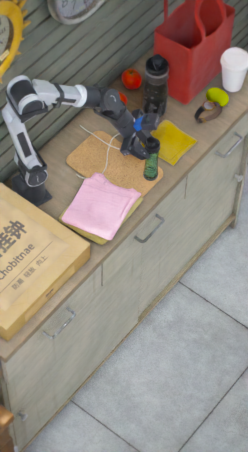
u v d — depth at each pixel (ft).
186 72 10.055
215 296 12.257
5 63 8.446
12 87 8.663
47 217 9.369
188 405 11.458
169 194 10.092
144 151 9.508
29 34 8.821
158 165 10.003
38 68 9.254
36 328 9.002
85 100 8.947
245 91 10.564
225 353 11.832
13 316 8.788
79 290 9.512
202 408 11.440
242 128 10.827
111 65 10.393
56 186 9.839
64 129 10.234
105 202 9.620
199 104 10.451
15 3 8.152
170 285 12.000
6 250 9.160
